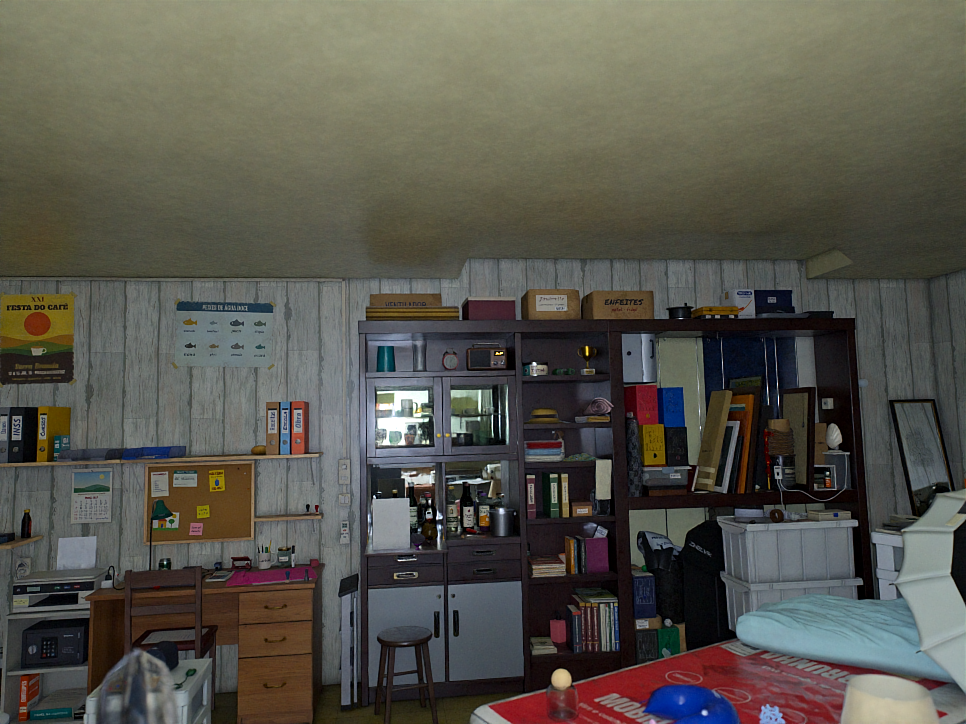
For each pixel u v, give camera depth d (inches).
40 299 174.54
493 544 167.26
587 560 173.43
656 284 194.93
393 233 142.01
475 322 171.90
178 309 178.38
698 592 171.19
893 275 198.54
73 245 146.22
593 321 175.65
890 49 75.25
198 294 179.37
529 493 170.83
